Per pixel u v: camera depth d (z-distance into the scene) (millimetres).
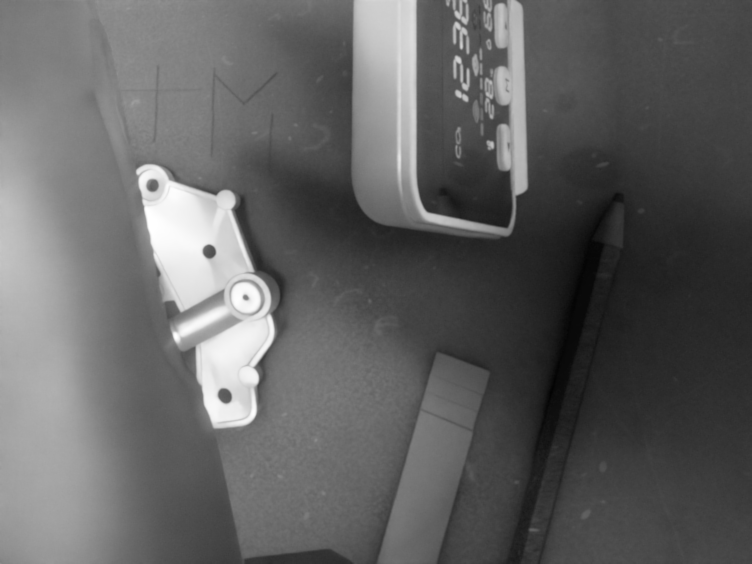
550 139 221
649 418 199
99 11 299
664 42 213
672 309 201
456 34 182
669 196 206
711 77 206
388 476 223
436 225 164
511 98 218
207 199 256
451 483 213
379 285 234
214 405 244
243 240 248
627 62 216
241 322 243
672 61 211
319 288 242
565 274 213
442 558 213
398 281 232
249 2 271
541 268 216
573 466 204
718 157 202
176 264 258
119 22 294
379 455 225
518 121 221
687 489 193
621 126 214
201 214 256
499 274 220
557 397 204
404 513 216
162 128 277
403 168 154
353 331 235
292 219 250
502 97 209
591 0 223
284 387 241
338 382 234
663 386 199
